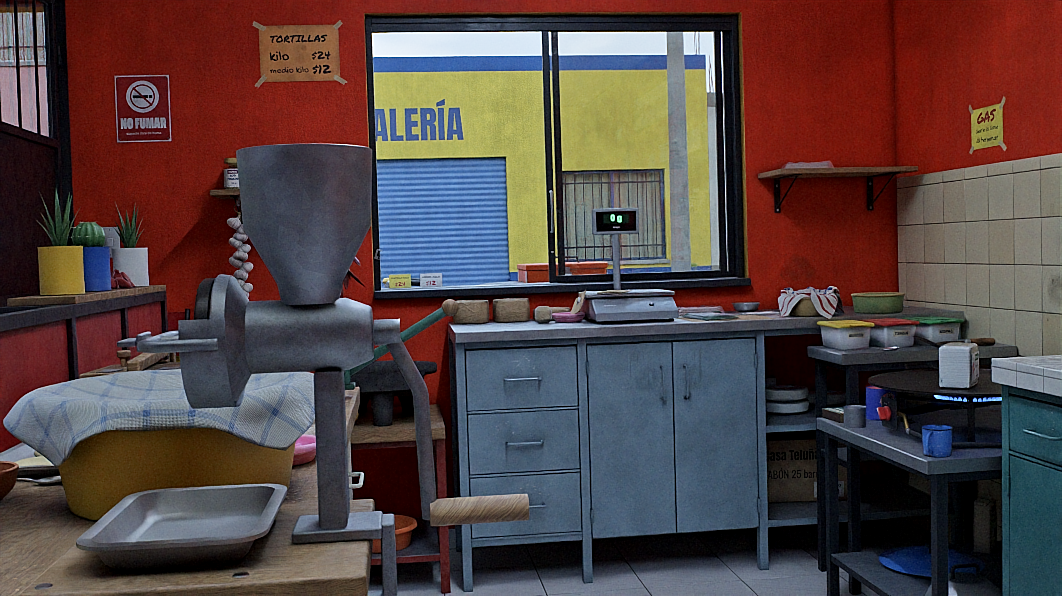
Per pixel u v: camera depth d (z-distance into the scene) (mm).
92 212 3891
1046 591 2442
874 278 4287
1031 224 3363
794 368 4257
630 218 3992
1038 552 2470
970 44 3686
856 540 3404
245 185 985
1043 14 3255
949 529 3948
